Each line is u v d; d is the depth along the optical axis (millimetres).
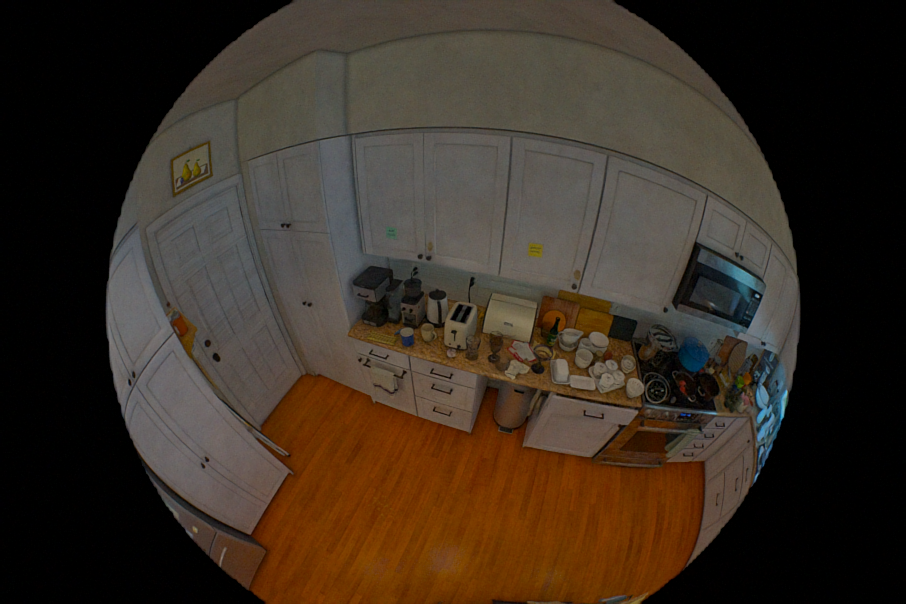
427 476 1857
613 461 1722
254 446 1296
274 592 646
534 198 1232
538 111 948
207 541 443
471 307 1769
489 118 1040
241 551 729
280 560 1012
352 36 692
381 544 1361
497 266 1515
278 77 861
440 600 1000
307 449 1927
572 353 1696
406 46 875
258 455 1331
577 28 506
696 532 874
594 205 1134
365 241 1711
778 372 888
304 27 423
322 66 849
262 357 2021
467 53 850
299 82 881
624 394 1400
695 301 1100
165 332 683
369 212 1578
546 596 954
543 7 400
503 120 1027
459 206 1387
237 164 1293
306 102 956
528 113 970
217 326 1498
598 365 1497
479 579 1156
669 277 1165
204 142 912
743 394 1086
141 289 510
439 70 941
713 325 1425
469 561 1286
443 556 1320
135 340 477
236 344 1705
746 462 743
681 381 1354
